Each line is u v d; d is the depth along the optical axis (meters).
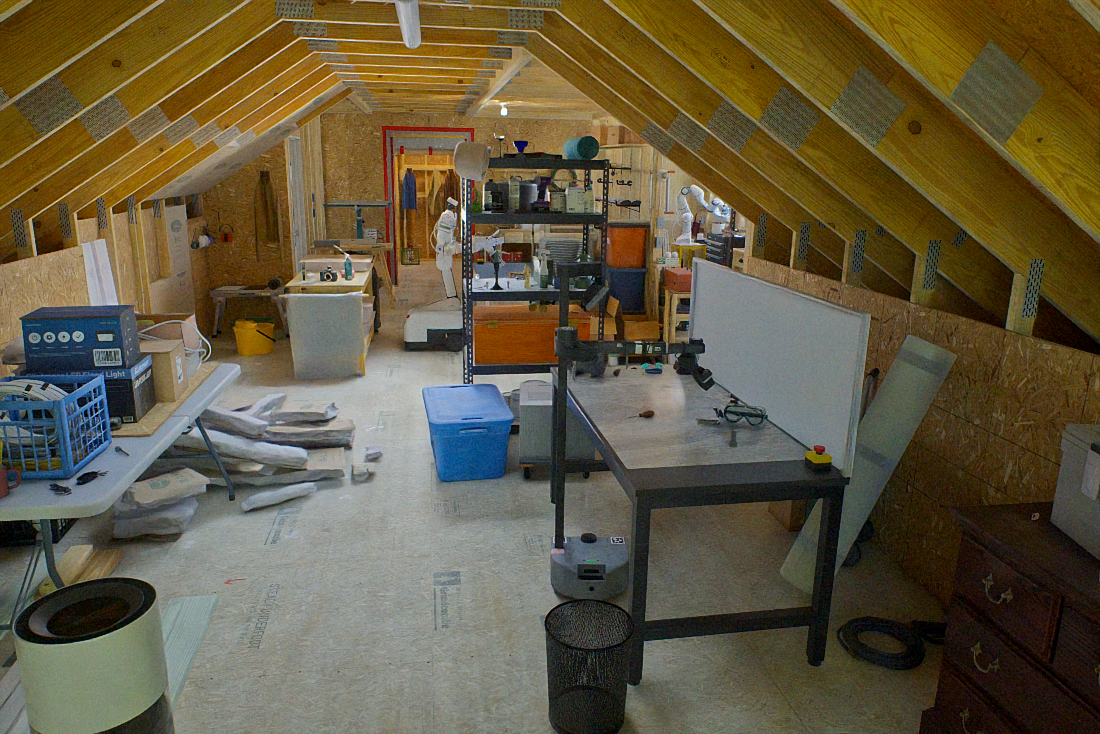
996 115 2.070
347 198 11.172
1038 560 2.040
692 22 3.064
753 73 3.152
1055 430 2.734
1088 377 2.592
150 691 1.503
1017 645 2.138
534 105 8.898
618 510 4.208
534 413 4.464
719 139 3.816
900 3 1.956
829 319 2.835
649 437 3.089
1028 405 2.854
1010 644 2.152
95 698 1.420
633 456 2.884
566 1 3.540
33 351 3.023
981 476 3.106
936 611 3.299
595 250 9.532
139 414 3.201
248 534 3.861
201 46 3.885
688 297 6.960
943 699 2.425
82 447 2.710
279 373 6.776
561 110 9.551
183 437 4.128
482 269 8.119
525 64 5.194
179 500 3.849
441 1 3.456
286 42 4.491
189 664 2.816
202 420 4.387
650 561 3.671
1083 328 3.006
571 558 3.353
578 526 4.013
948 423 3.296
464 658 2.927
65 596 1.539
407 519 4.055
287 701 2.676
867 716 2.656
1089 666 1.882
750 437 3.111
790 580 3.353
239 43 3.910
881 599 3.383
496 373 5.198
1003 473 2.986
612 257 7.572
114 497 2.567
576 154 5.048
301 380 6.574
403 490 4.412
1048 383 2.760
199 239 7.720
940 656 2.993
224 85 4.493
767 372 3.343
